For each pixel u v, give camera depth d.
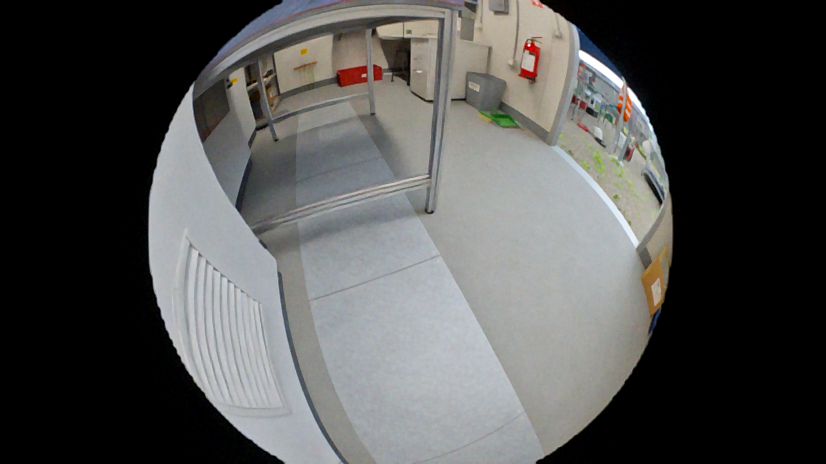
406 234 0.941
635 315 0.594
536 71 1.192
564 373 0.541
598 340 0.591
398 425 0.484
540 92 1.345
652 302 0.527
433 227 0.968
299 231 0.941
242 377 0.232
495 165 1.275
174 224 0.183
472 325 0.706
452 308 0.747
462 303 0.758
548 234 0.954
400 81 2.480
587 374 0.502
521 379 0.565
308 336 0.663
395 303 0.758
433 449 0.414
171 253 0.161
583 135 1.945
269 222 0.697
